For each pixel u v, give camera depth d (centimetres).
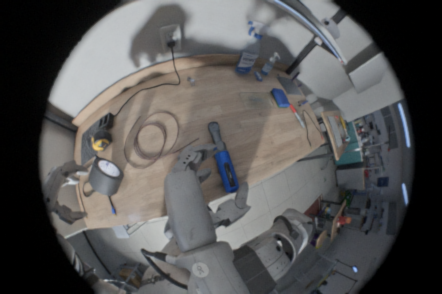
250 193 124.6
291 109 42.7
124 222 20.4
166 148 28.3
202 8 9.5
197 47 26.9
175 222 6.5
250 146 34.2
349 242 104.2
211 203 112.9
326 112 83.1
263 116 37.5
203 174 19.0
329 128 77.9
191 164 12.5
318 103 142.2
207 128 31.9
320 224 117.7
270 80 43.3
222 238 108.1
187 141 30.0
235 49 32.7
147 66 24.8
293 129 40.5
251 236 115.9
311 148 41.7
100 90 17.1
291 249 7.5
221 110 33.9
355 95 73.6
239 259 5.5
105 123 21.0
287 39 25.3
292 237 8.1
